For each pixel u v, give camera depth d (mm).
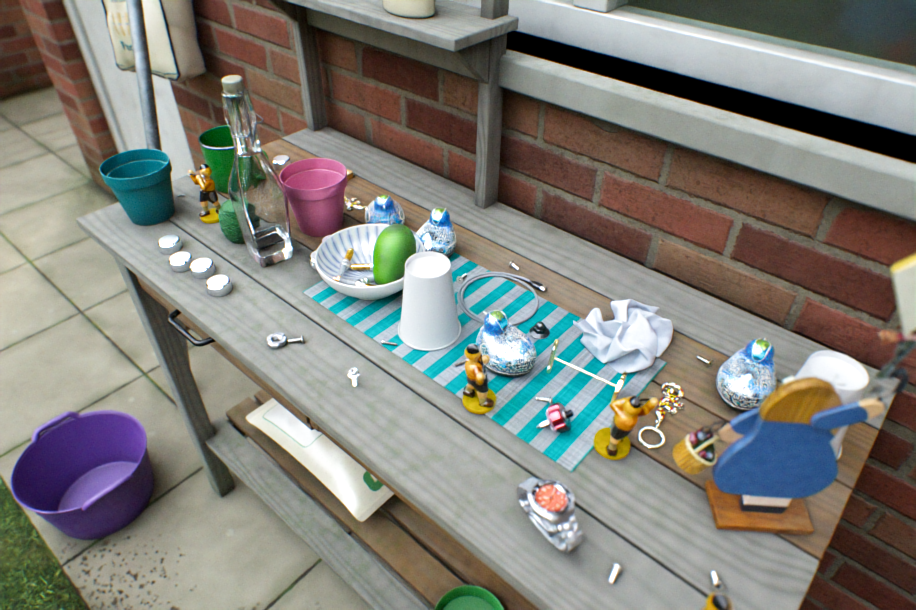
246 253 1027
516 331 813
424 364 832
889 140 756
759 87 854
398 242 909
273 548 1530
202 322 897
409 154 1292
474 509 669
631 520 660
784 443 583
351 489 1328
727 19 2147
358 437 741
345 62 1287
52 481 1602
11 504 1617
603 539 644
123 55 1578
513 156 1105
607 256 1029
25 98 3662
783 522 649
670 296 950
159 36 1508
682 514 666
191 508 1612
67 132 3315
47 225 2625
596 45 984
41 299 2252
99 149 2623
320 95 1354
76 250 2488
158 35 1507
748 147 789
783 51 823
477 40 891
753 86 859
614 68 939
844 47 1961
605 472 706
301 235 1069
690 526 656
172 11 1491
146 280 987
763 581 611
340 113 1382
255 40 1466
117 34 1537
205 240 1055
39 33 2426
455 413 770
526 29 1055
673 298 947
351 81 1304
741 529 650
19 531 1559
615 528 653
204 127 1864
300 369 826
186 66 1560
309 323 896
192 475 1688
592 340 837
